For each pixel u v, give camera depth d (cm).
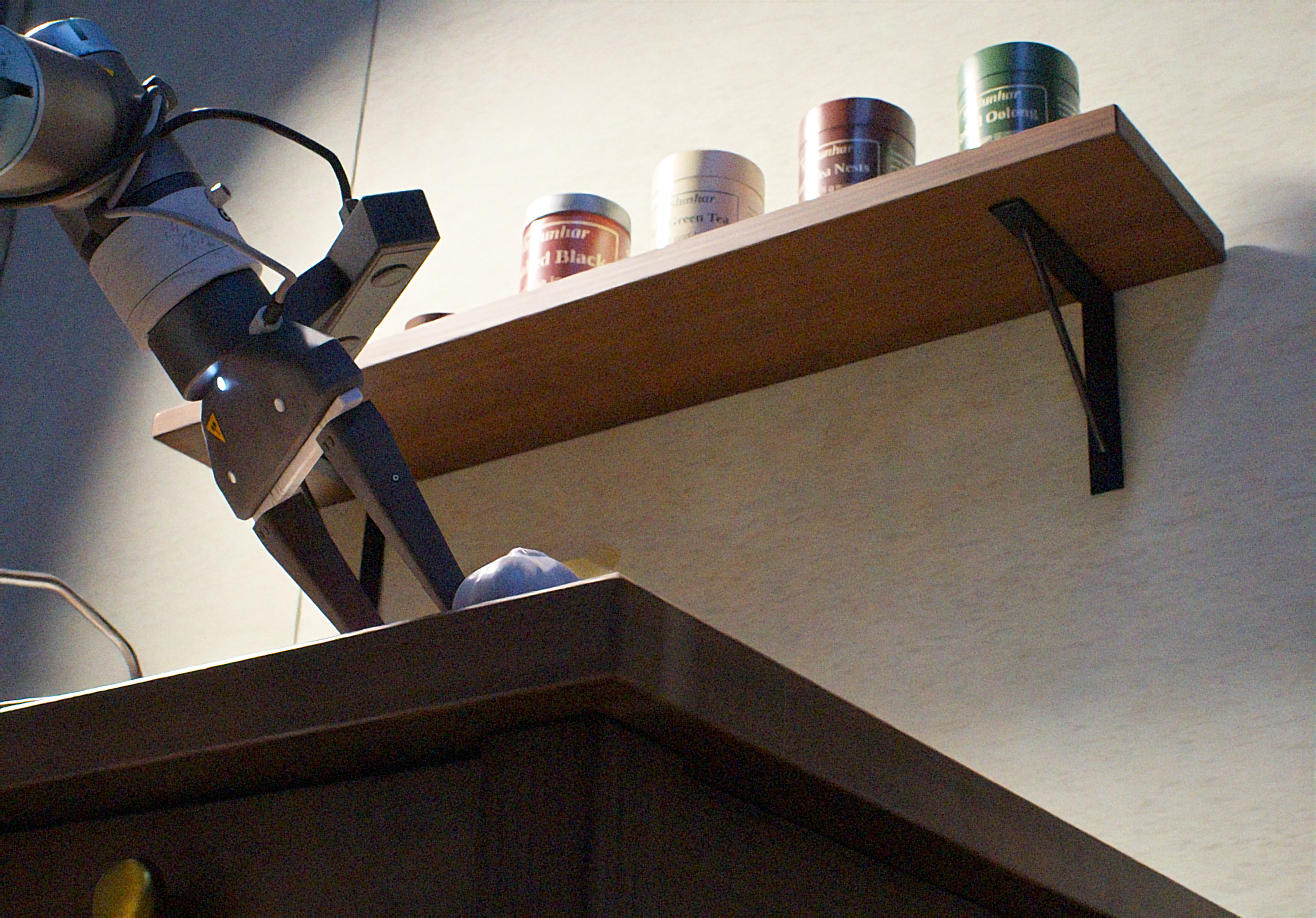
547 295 139.0
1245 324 127.1
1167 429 127.7
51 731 74.7
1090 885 84.7
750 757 66.6
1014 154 120.5
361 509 168.1
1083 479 129.9
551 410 152.0
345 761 69.2
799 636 138.2
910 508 136.8
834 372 144.8
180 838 73.4
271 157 194.0
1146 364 130.3
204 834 72.7
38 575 145.6
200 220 86.8
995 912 84.8
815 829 74.3
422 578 83.4
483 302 168.8
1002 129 127.3
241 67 203.0
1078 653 125.6
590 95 170.7
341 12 196.4
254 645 169.7
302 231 186.7
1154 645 122.7
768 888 70.8
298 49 198.3
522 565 70.7
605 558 150.5
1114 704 122.8
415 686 64.6
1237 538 122.1
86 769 72.8
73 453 195.2
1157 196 122.5
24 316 209.7
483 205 173.3
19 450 201.0
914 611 133.6
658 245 141.2
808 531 141.0
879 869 77.4
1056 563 128.8
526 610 63.1
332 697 66.6
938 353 140.2
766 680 67.0
